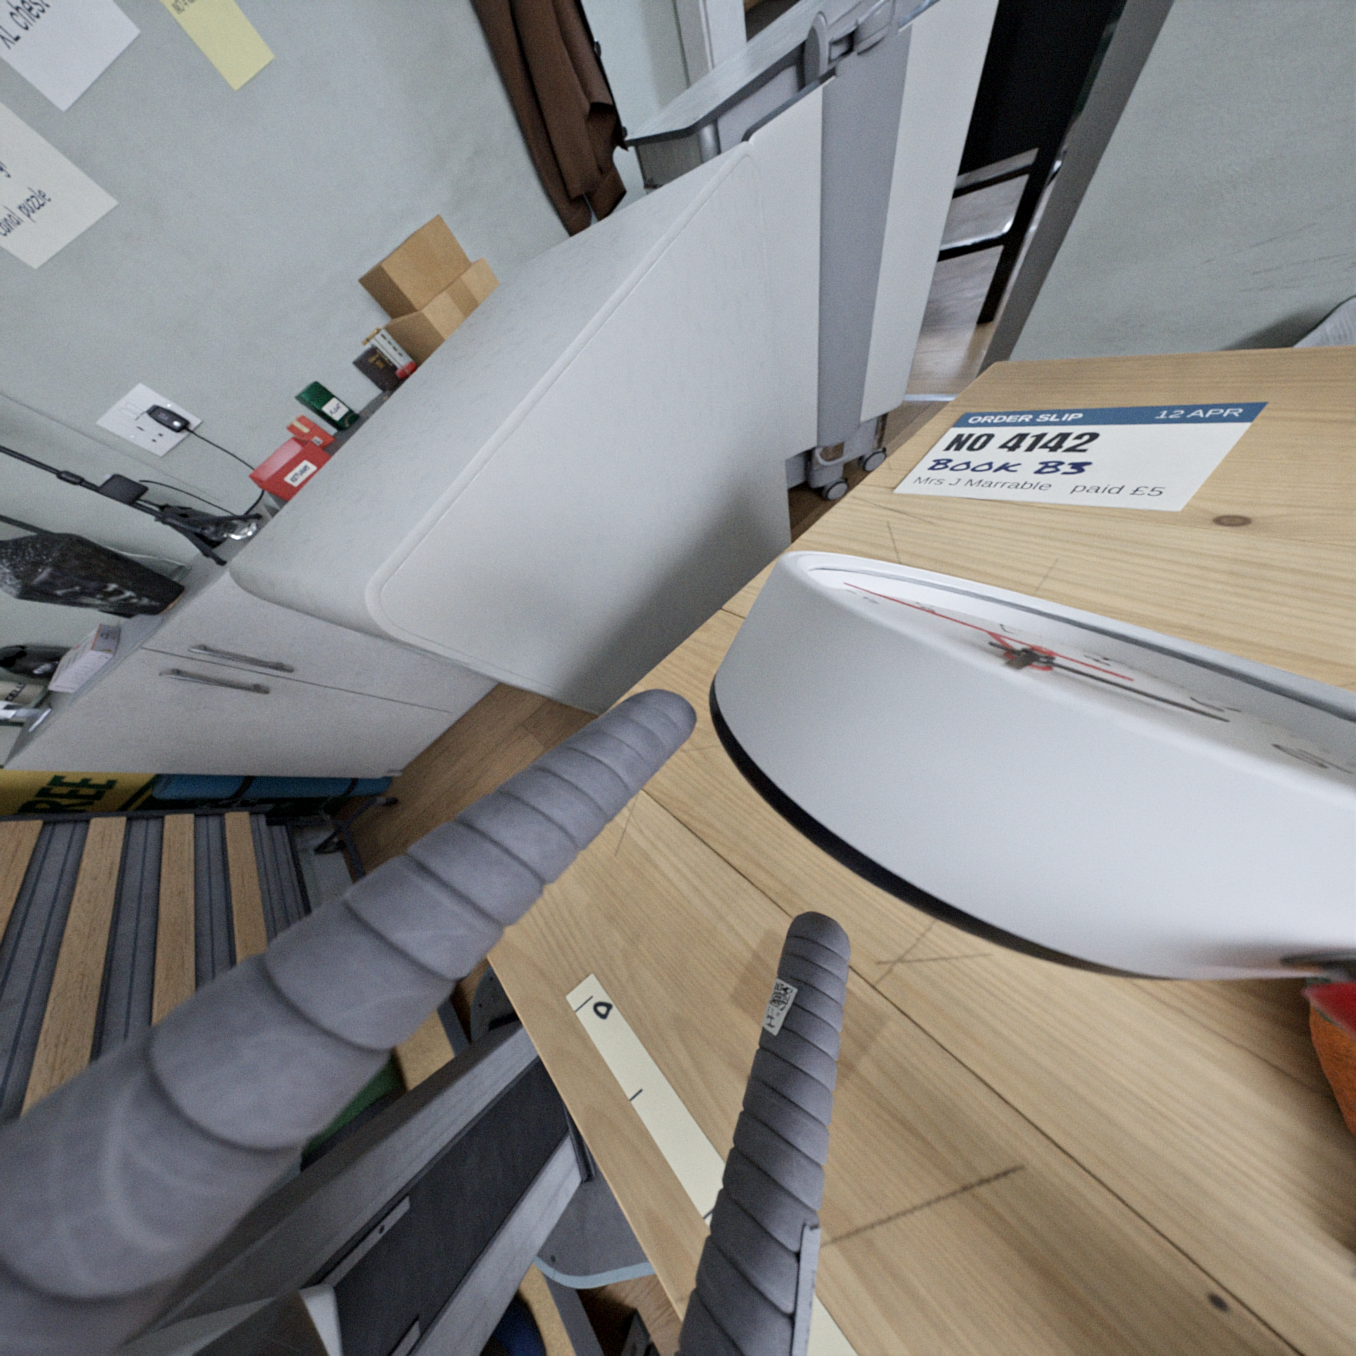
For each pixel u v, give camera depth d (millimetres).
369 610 250
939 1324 117
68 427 688
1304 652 151
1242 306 628
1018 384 262
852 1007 156
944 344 1313
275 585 341
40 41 502
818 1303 127
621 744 54
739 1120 72
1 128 520
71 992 561
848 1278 127
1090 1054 129
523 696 1350
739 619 265
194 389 758
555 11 647
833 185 544
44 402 672
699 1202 148
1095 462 215
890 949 160
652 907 203
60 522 767
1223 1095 116
